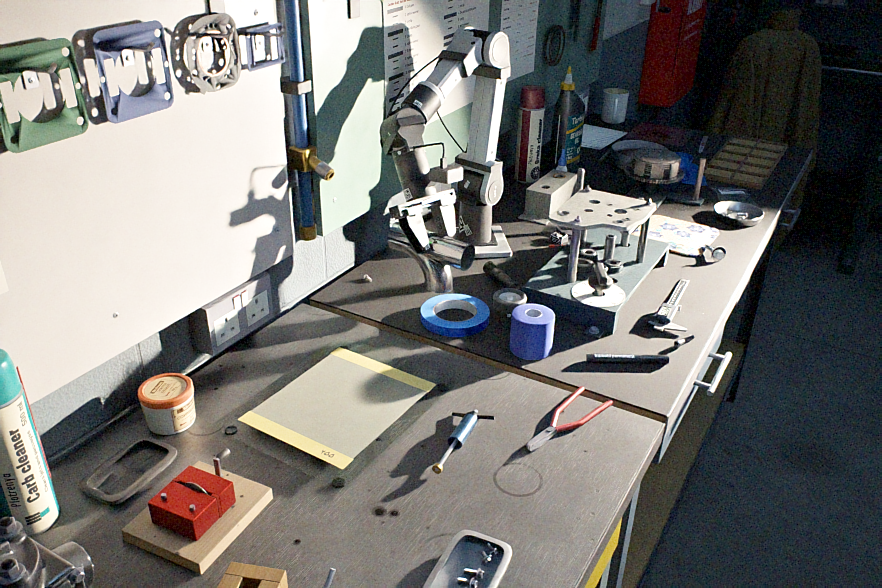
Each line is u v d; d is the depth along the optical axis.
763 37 2.996
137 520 0.959
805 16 3.758
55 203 0.947
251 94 1.186
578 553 0.948
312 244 1.479
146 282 1.103
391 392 1.203
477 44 1.441
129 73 0.989
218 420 1.161
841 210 4.041
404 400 1.186
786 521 2.232
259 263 1.306
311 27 1.264
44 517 0.959
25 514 0.940
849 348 3.040
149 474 1.037
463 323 1.379
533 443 1.114
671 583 2.034
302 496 1.025
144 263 1.091
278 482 1.047
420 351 1.332
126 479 1.042
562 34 2.173
